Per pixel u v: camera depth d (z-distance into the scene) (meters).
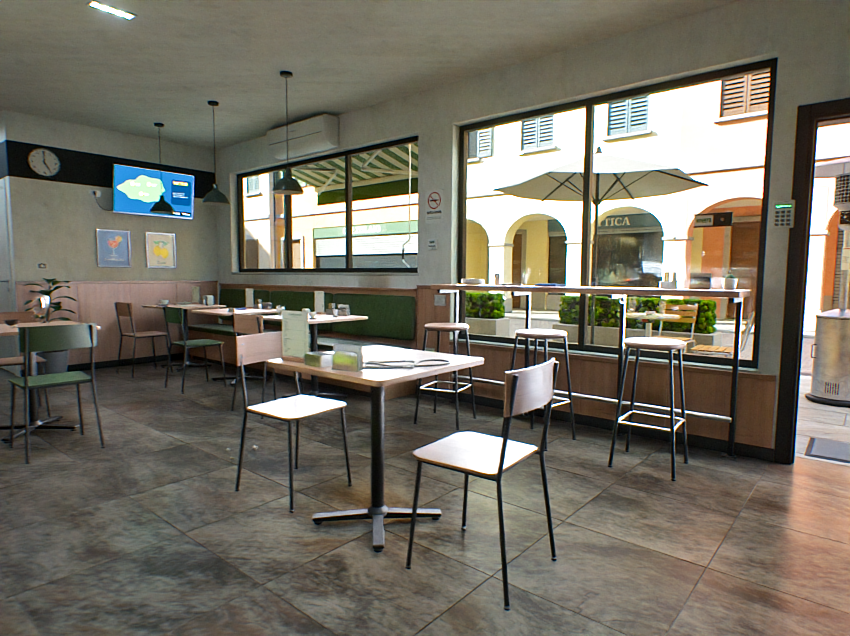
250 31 3.708
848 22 2.931
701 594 1.909
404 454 3.379
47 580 1.968
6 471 3.045
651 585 1.962
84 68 4.399
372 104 5.278
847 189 4.656
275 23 3.588
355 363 2.080
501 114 4.410
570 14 3.437
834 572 2.057
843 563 2.123
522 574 2.029
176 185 6.776
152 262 6.742
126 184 6.339
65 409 4.436
